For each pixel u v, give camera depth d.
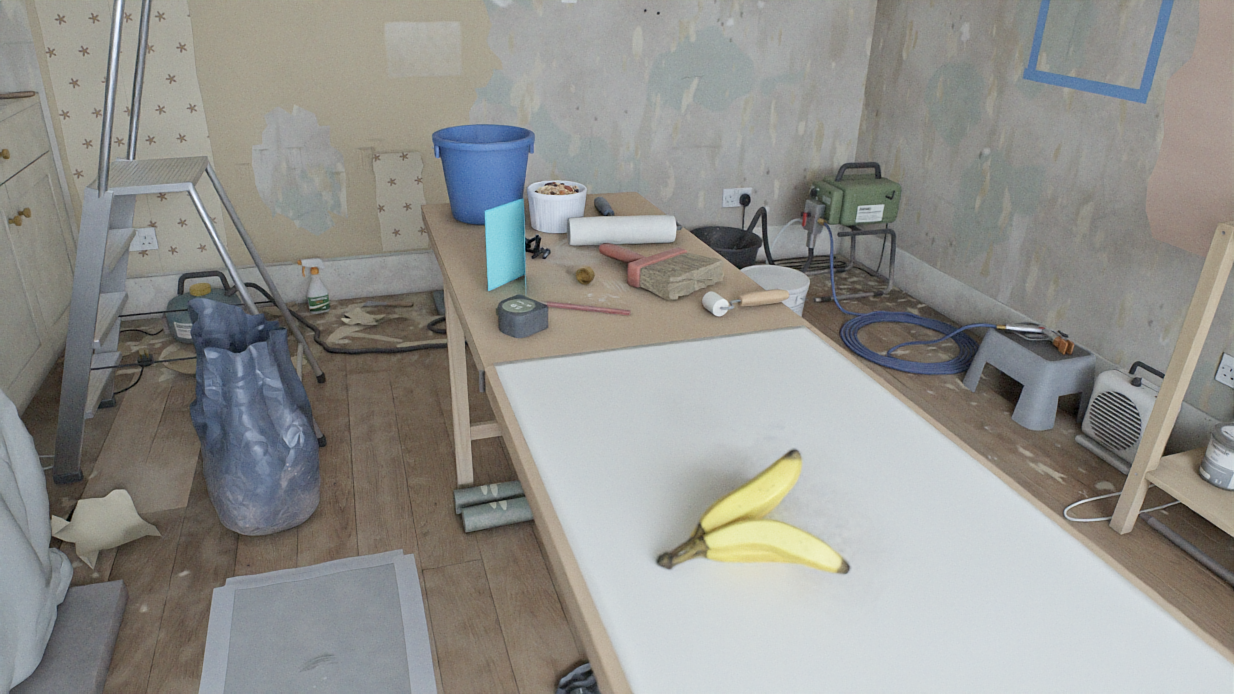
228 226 3.006
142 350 2.787
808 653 0.694
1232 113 2.086
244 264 3.085
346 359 2.775
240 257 3.069
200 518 1.964
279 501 1.831
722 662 0.683
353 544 1.902
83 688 1.422
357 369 2.711
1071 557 0.817
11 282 2.276
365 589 1.759
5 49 2.527
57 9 2.530
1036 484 2.206
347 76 2.921
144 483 2.084
